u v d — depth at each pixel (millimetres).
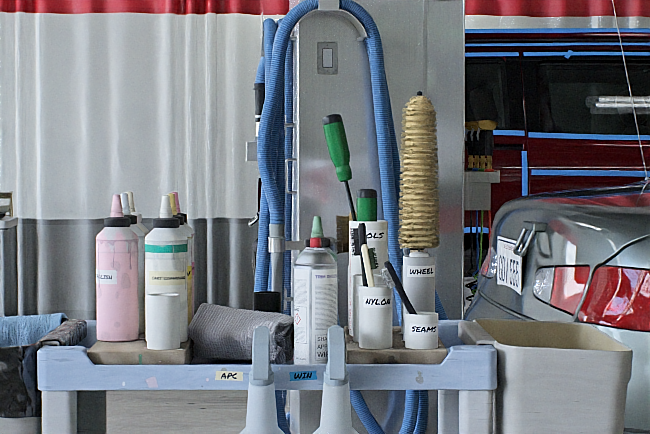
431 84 5682
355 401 5634
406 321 2285
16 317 2628
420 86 5680
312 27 5640
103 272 2354
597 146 7210
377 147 5677
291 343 2409
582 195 3810
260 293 2490
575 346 2641
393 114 5676
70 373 2244
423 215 2343
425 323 2270
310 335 2315
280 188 5597
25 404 2256
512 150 7182
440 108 5689
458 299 5725
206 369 2247
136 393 7459
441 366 2251
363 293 2278
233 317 2377
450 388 2252
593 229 3429
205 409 6997
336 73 5648
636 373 3192
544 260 3661
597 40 7477
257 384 2207
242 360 2408
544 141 7203
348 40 5652
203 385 2247
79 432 2608
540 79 7345
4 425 2258
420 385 2251
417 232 2344
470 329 2458
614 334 3245
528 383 2263
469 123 5749
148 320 2275
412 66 5674
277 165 5593
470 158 6144
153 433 6403
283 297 5623
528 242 3700
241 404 7135
